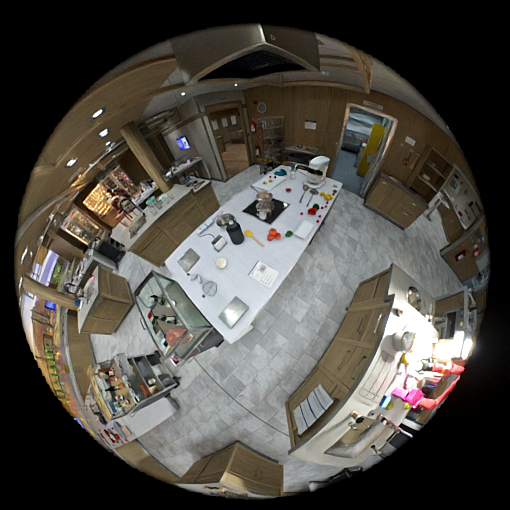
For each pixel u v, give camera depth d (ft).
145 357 3.756
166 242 6.796
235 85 3.933
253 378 4.064
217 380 4.141
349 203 7.762
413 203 4.034
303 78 2.740
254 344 4.780
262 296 2.826
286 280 5.914
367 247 5.908
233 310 2.685
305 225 3.564
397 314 1.916
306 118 5.704
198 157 9.852
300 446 0.948
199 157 9.753
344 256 5.941
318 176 3.934
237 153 16.432
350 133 11.407
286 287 5.756
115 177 9.700
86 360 3.437
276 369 4.134
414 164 2.857
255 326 5.147
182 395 3.767
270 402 3.425
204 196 7.329
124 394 1.755
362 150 8.478
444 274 3.331
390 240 5.779
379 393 1.175
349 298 4.929
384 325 2.016
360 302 3.878
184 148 9.171
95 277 4.566
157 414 2.286
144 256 5.935
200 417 3.160
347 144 12.393
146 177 14.283
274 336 4.823
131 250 5.059
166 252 7.149
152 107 2.878
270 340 4.767
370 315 2.878
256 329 5.078
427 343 1.161
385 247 5.652
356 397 1.346
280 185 4.801
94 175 6.647
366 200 7.046
